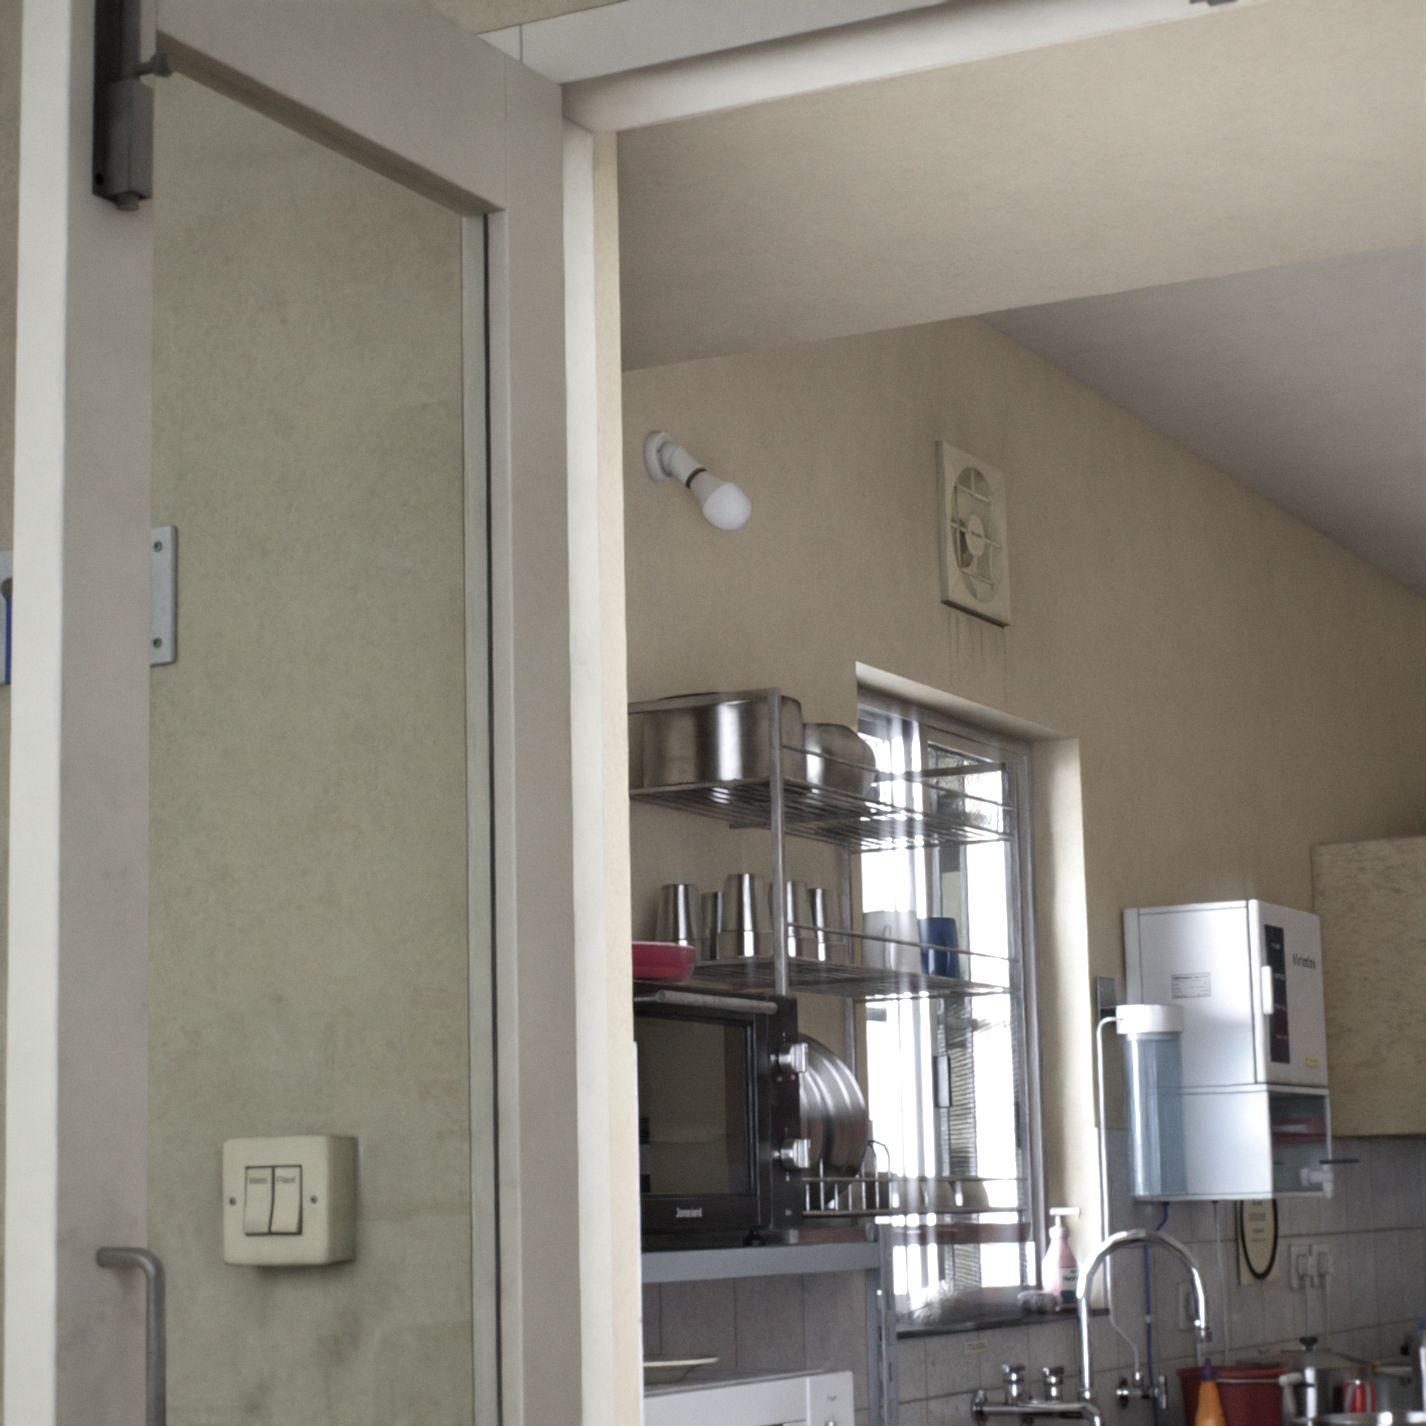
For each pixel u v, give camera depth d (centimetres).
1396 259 478.2
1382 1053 632.6
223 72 177.0
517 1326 191.4
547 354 205.7
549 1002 198.0
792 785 383.1
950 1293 467.7
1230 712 605.8
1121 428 563.9
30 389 161.0
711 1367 389.4
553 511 204.4
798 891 375.0
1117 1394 514.4
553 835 200.5
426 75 195.2
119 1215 157.7
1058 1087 522.3
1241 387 552.1
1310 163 246.5
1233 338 520.5
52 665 157.9
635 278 273.2
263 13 179.5
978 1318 478.4
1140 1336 527.5
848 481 453.5
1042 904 528.0
